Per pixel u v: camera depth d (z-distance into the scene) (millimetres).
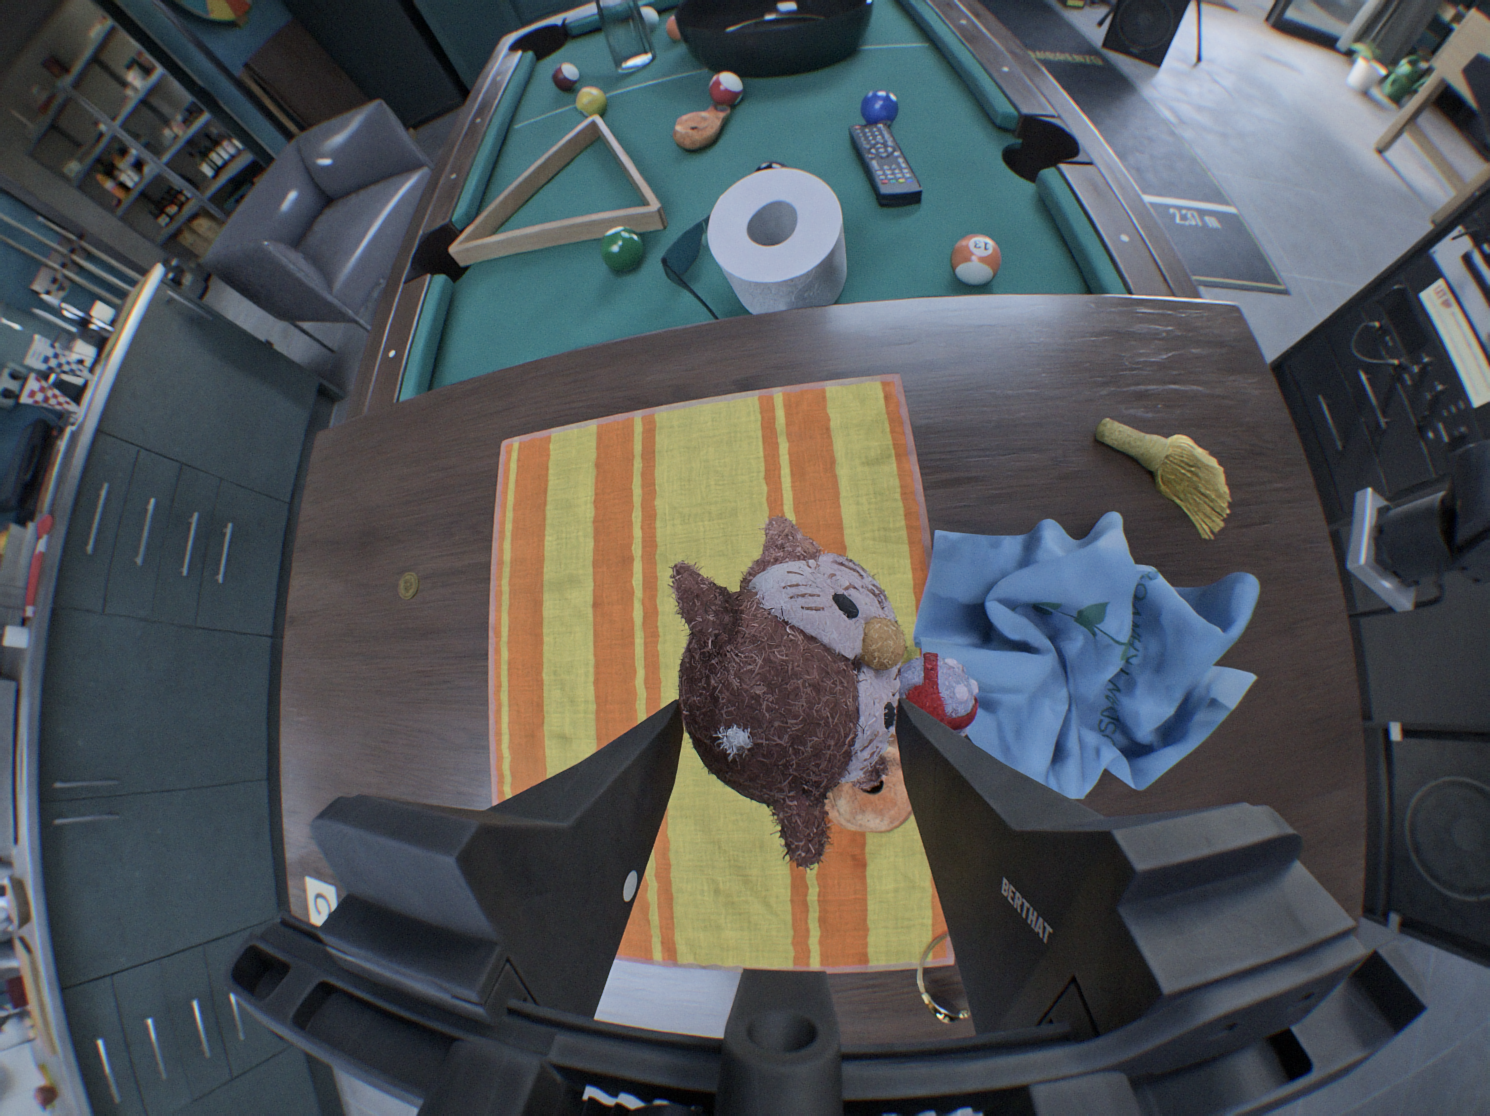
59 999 386
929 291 422
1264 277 1046
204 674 1045
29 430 659
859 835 274
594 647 333
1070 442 299
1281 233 1060
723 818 292
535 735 328
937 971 244
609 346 390
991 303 333
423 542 386
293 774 368
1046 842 51
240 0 978
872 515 316
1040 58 1448
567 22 691
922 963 241
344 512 417
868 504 318
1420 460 530
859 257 445
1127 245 351
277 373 1339
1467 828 371
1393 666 618
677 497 345
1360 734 201
